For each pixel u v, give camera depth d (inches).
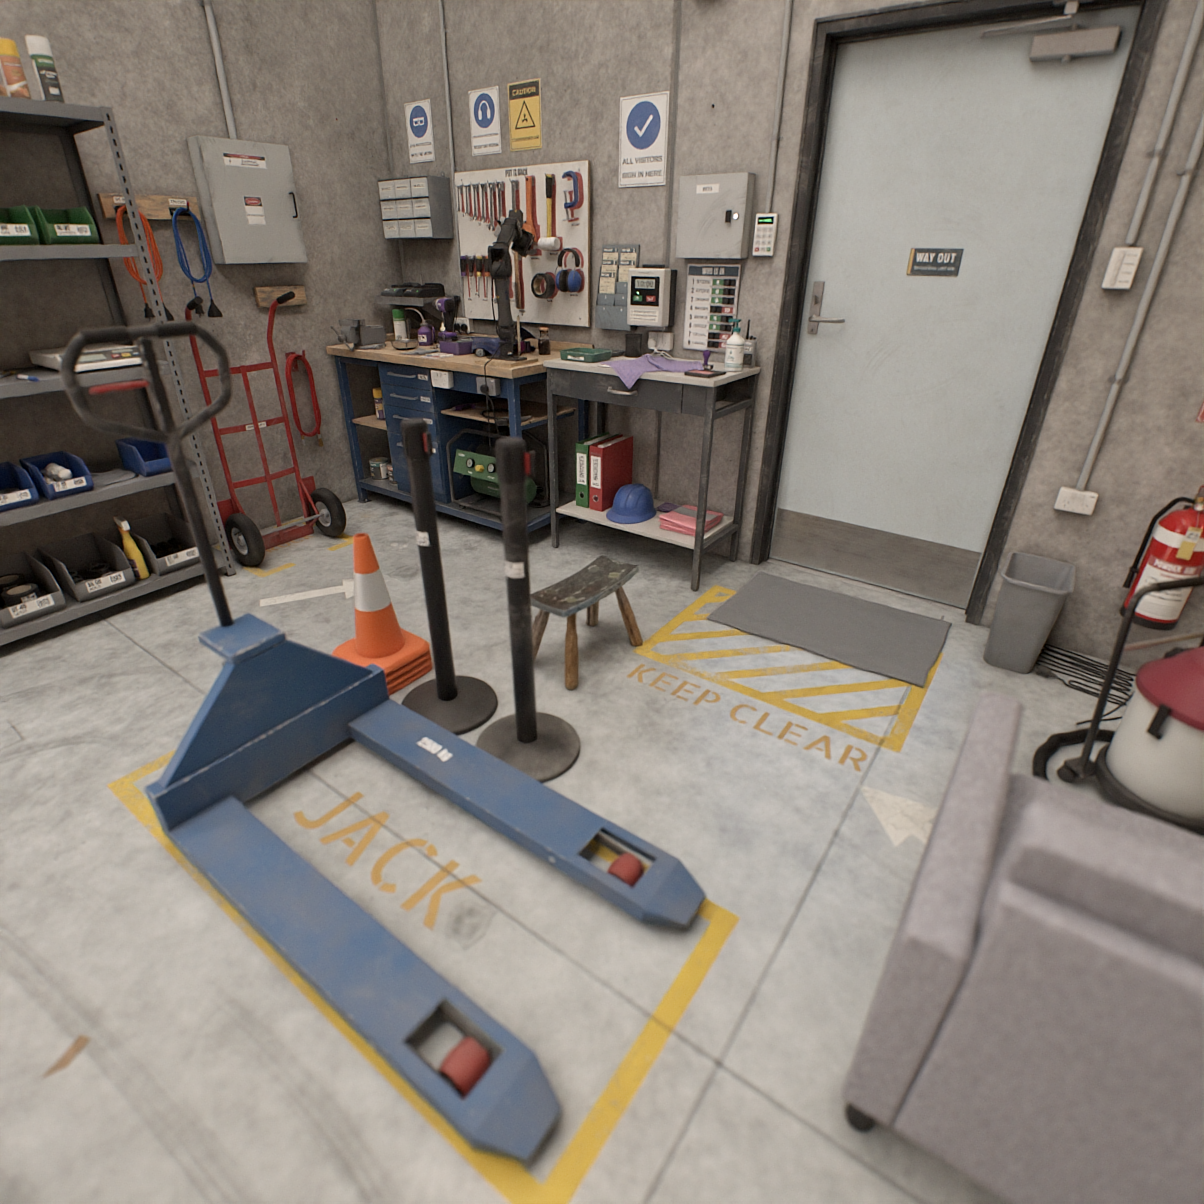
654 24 98.46
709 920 57.86
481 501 139.46
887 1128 43.55
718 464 121.34
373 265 143.34
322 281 134.99
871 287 98.62
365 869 62.48
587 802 70.45
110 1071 46.17
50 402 103.63
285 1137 42.90
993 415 95.57
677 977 53.19
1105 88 75.32
